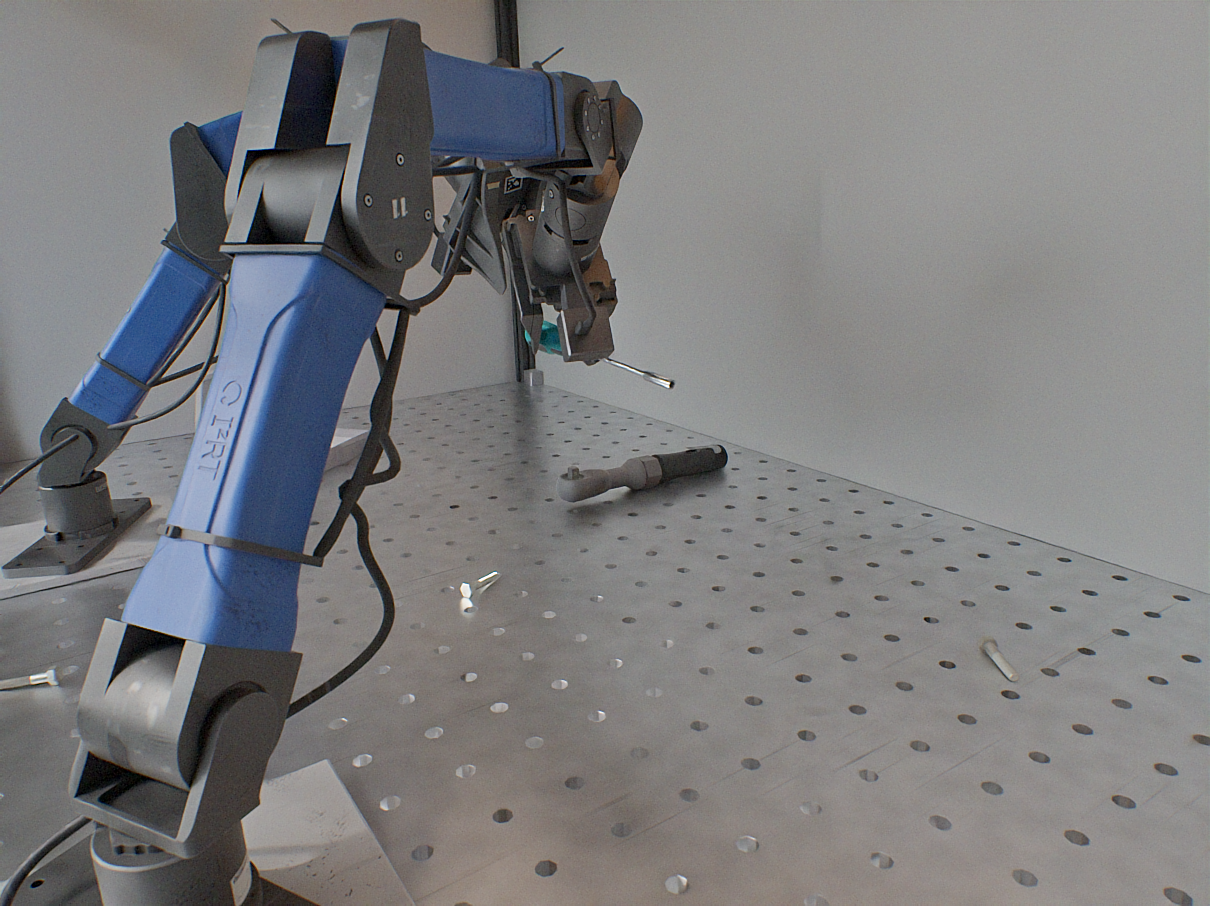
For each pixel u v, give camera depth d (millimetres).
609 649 697
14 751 593
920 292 940
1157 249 740
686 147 1210
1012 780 531
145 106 1261
